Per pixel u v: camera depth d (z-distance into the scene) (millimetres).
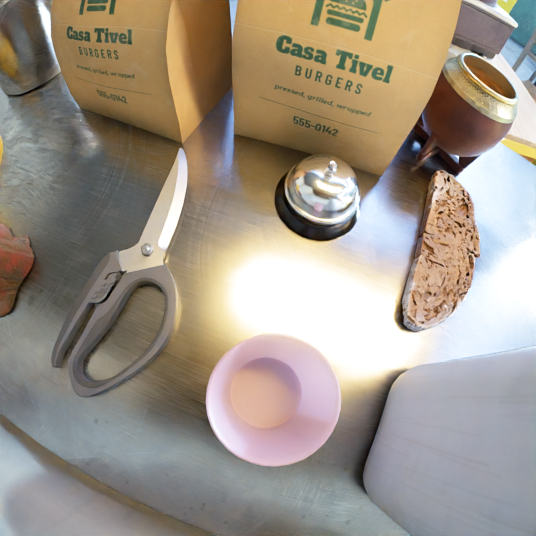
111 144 309
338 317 258
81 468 203
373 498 180
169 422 223
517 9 1787
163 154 305
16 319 241
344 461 218
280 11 185
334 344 250
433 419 155
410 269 274
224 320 253
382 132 251
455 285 259
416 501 128
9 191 286
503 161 337
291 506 204
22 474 170
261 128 299
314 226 272
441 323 259
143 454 213
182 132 300
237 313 255
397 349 250
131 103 277
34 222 274
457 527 88
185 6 212
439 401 157
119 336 243
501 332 258
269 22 193
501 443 94
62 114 326
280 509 203
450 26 159
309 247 277
